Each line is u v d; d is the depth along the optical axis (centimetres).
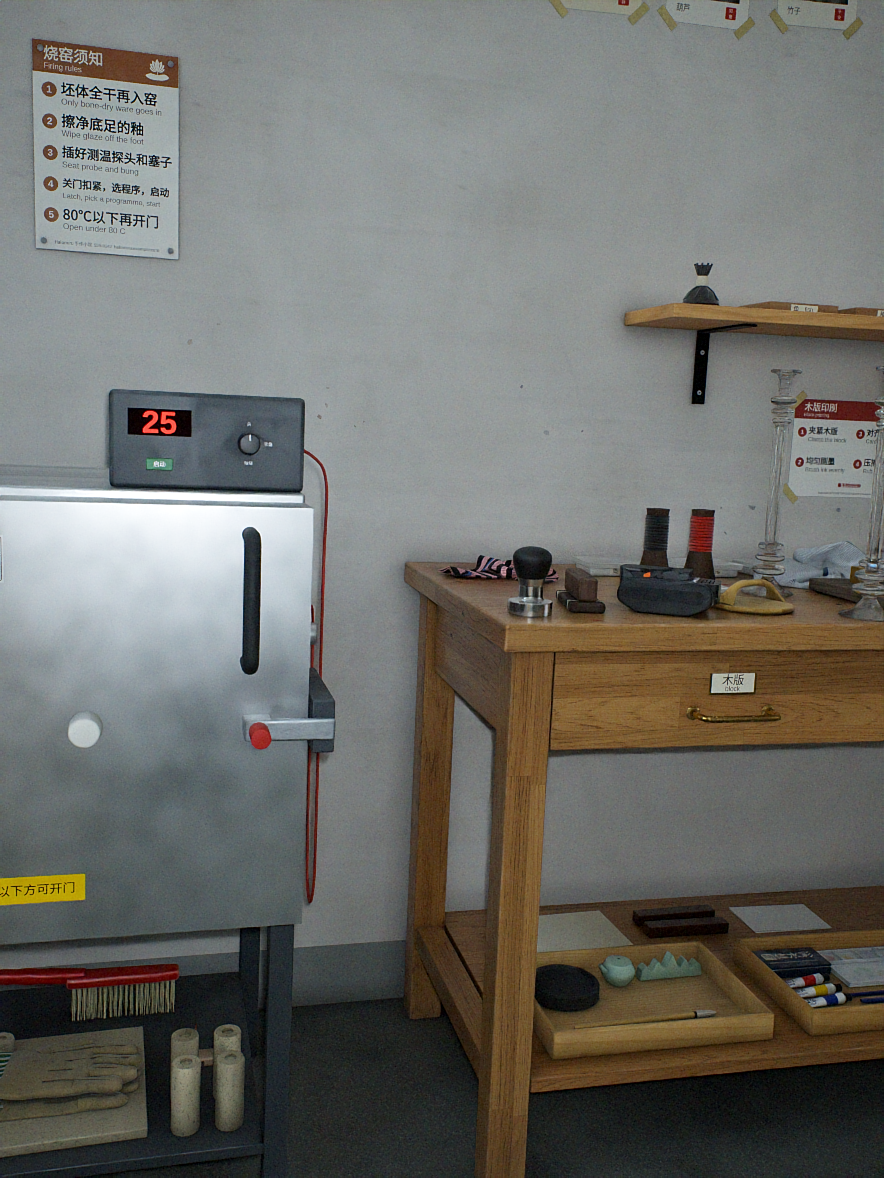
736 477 211.1
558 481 202.9
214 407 132.5
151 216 179.8
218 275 183.9
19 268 176.8
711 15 196.7
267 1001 143.5
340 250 187.8
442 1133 171.6
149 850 128.0
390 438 194.5
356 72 184.3
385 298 190.8
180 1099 145.8
